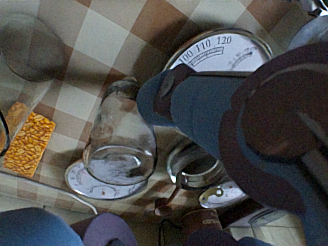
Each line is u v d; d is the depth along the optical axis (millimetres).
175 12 123
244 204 382
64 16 113
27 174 207
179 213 389
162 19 125
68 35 123
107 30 125
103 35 127
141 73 153
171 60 134
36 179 239
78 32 123
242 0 121
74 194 279
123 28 126
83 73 145
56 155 209
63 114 170
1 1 98
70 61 136
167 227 429
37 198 278
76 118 176
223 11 126
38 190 261
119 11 118
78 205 308
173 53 133
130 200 314
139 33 130
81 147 205
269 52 138
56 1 106
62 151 206
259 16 130
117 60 142
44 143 175
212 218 346
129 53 140
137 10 119
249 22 133
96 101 166
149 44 137
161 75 52
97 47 132
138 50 139
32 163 193
